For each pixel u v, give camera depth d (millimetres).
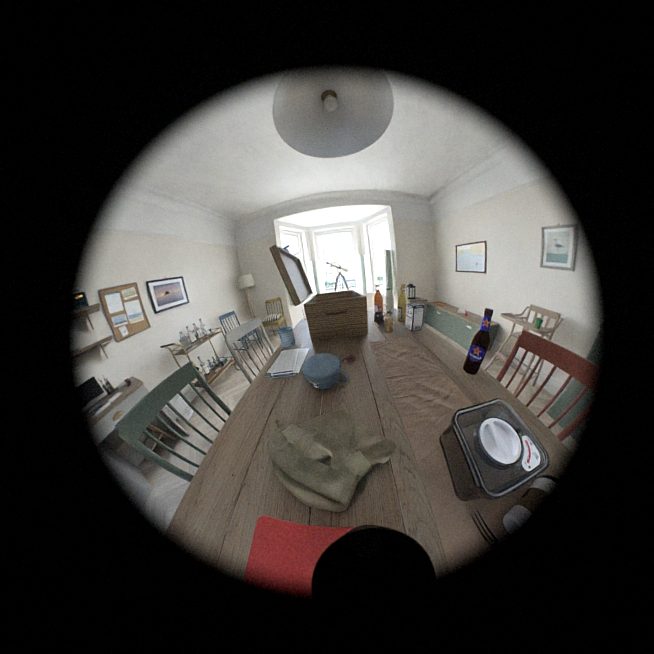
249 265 2400
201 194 766
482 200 726
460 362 372
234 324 2115
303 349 637
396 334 666
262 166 805
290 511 99
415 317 639
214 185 754
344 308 648
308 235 2915
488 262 1088
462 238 1408
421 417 243
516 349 274
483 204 755
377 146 683
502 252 814
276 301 2685
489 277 1145
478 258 1237
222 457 169
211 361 1595
